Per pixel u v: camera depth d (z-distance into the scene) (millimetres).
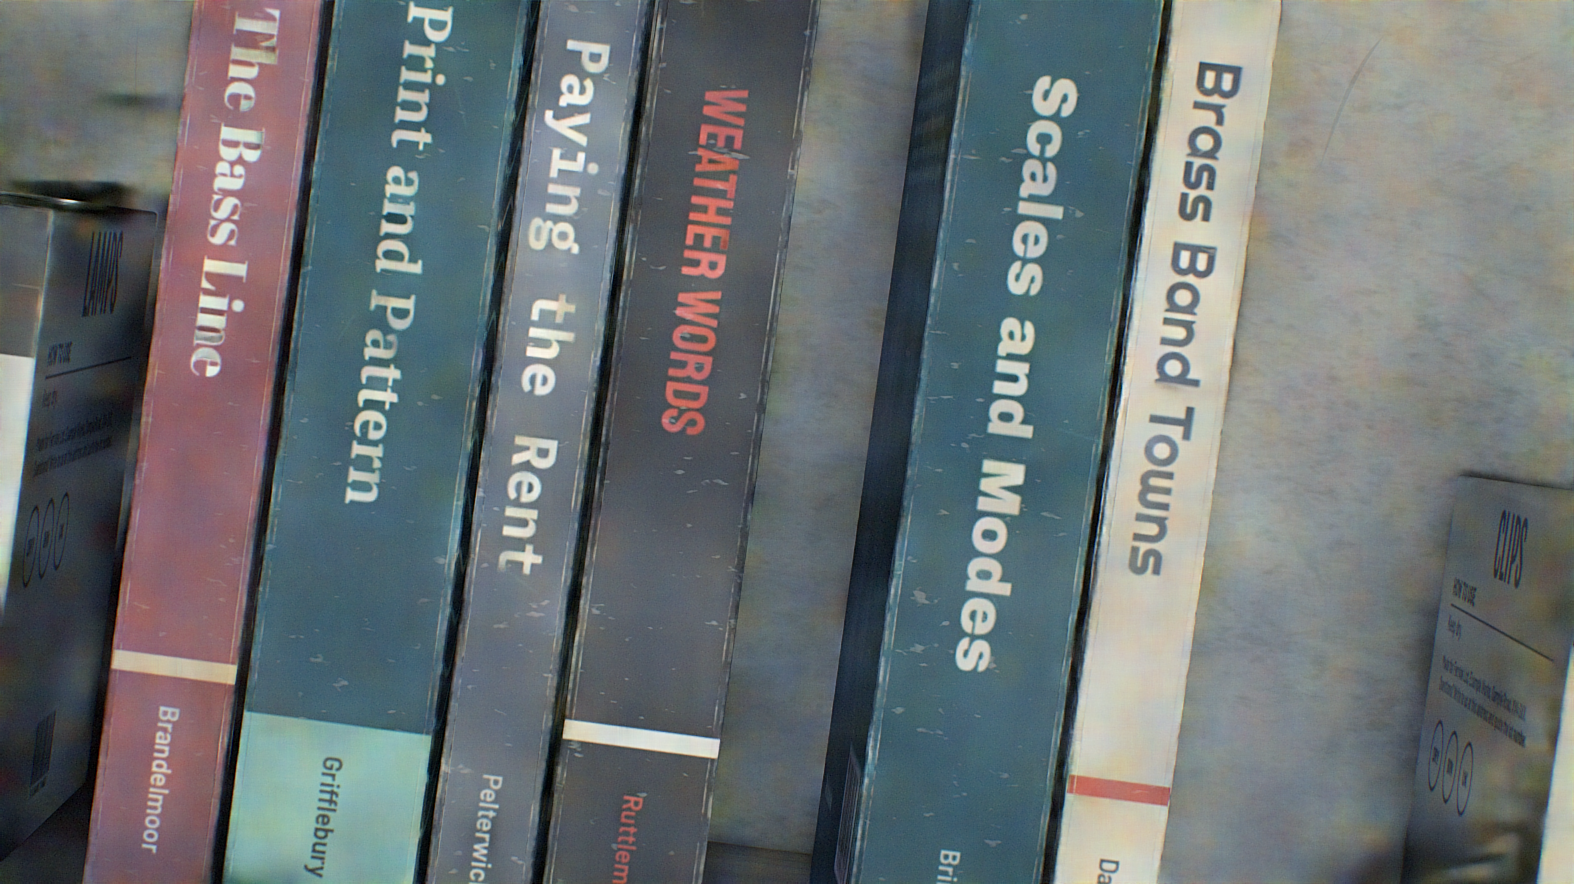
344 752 788
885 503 841
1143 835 793
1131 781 792
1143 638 791
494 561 788
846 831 826
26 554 799
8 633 789
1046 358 788
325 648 787
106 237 853
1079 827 793
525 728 790
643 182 784
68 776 908
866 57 996
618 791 790
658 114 783
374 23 780
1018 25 785
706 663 789
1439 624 943
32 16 992
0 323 776
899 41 996
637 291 785
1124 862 793
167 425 785
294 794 788
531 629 789
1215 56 785
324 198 782
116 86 993
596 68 783
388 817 788
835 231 998
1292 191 999
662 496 787
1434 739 929
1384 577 1005
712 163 784
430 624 787
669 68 783
